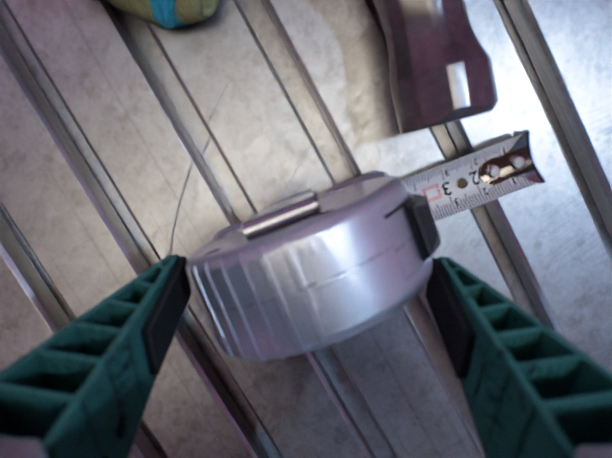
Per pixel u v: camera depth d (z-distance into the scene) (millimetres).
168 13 138
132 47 148
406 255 101
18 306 159
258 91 150
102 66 148
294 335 94
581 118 153
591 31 149
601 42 150
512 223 158
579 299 163
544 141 154
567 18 149
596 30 149
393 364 165
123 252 157
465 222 158
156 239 156
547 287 162
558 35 149
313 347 95
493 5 147
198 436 167
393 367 165
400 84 129
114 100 149
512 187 145
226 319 101
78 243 156
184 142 152
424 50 123
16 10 144
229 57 148
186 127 163
